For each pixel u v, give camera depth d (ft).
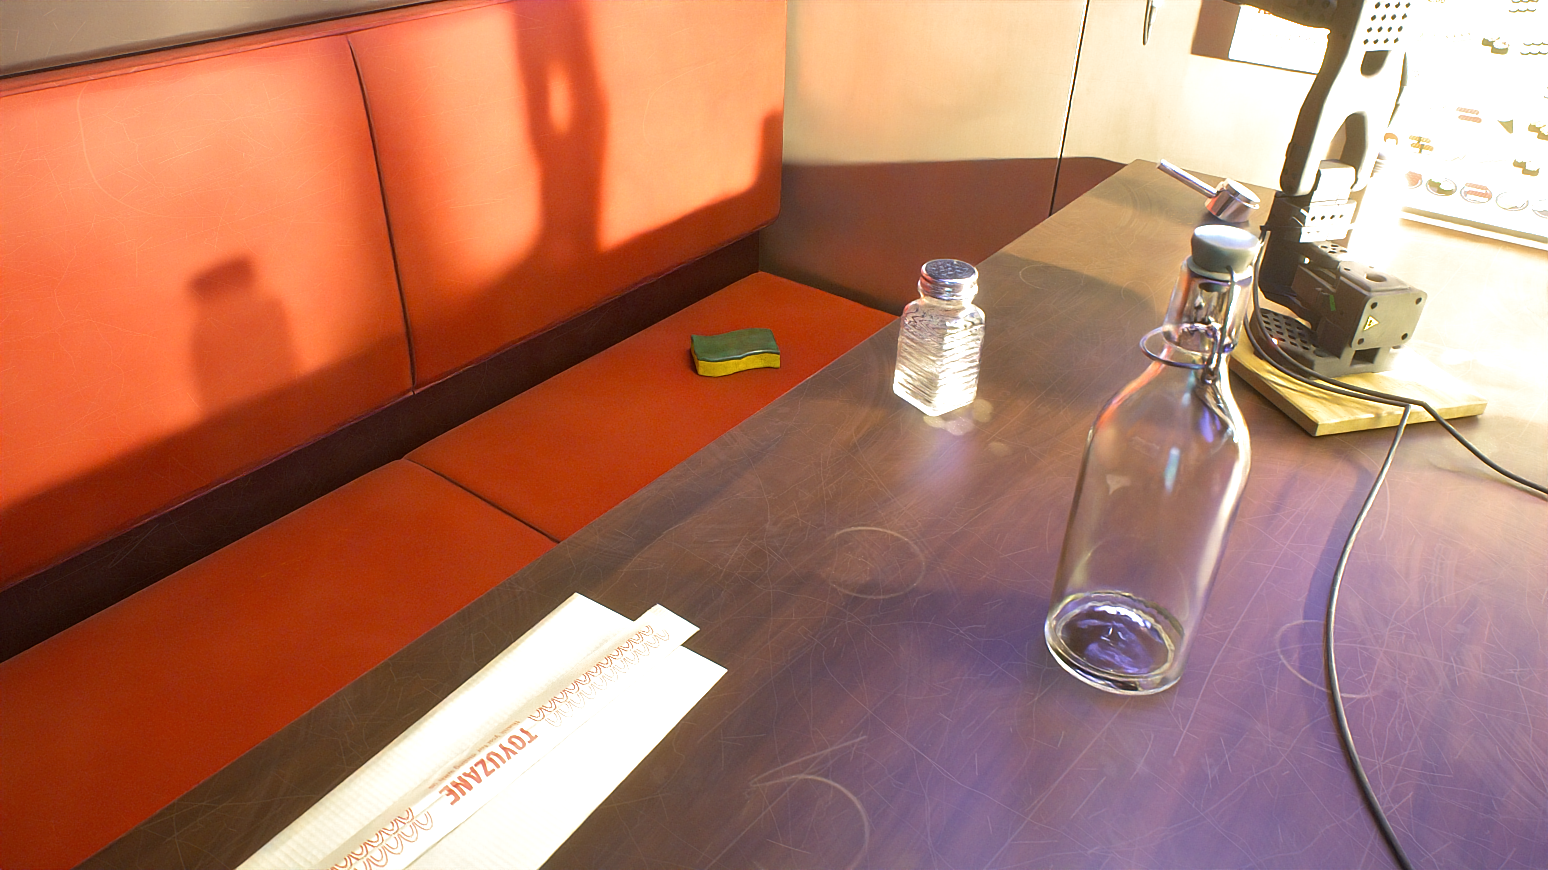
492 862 1.429
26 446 2.710
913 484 2.195
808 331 4.750
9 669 2.944
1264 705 1.705
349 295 3.328
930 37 4.392
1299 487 2.221
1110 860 1.458
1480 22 3.223
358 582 3.267
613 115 3.980
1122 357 2.683
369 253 3.336
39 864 2.424
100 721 2.781
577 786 1.536
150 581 3.331
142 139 2.686
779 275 5.467
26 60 2.525
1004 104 4.320
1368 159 2.526
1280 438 2.380
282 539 3.436
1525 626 1.878
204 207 2.865
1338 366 2.506
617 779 1.549
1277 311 2.931
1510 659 1.808
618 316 4.702
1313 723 1.676
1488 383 2.618
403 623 3.122
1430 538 2.086
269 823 1.473
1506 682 1.762
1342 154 2.578
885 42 4.528
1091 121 4.131
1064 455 2.300
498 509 3.613
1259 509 2.152
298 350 3.250
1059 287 3.027
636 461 3.849
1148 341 2.760
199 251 2.896
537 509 3.600
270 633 3.069
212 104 2.801
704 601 1.878
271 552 3.375
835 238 5.143
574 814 1.496
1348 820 1.523
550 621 1.822
